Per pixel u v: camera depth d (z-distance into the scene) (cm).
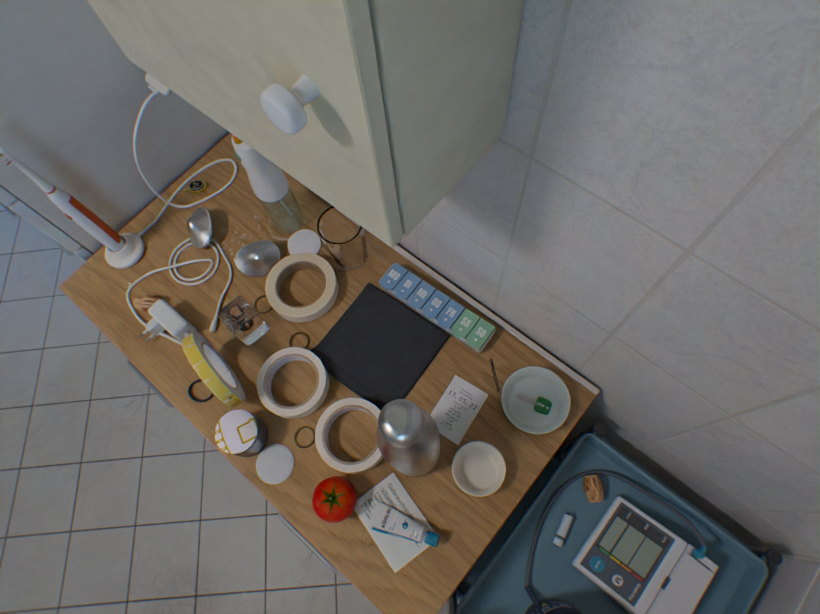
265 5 24.8
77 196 79.0
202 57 35.9
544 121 39.5
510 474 68.4
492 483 67.6
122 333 80.4
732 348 45.1
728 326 43.2
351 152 31.3
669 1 26.5
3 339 177.1
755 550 70.5
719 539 73.1
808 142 27.2
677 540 70.7
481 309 77.0
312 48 24.9
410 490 68.6
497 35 32.2
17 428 164.5
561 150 40.7
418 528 64.5
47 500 155.2
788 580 69.0
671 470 78.1
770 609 68.3
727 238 35.9
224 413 74.4
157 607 142.0
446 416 71.8
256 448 69.7
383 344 76.1
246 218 86.8
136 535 149.6
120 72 72.8
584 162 39.9
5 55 60.9
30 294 183.2
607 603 72.3
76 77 68.5
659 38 28.3
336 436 72.0
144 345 79.3
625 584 69.7
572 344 67.6
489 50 32.6
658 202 37.8
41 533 151.8
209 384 64.9
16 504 155.4
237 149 66.6
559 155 41.3
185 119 86.2
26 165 70.2
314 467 70.6
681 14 26.6
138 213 90.2
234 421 68.8
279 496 69.5
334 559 66.0
